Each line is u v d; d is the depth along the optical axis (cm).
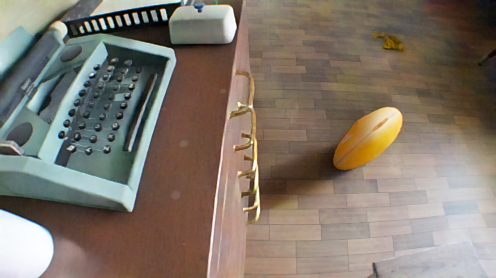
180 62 56.8
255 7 223.0
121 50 50.2
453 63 178.2
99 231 36.5
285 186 128.8
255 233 116.8
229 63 55.6
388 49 186.1
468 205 114.1
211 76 53.6
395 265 80.5
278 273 106.2
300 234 115.3
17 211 38.3
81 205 37.6
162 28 65.5
